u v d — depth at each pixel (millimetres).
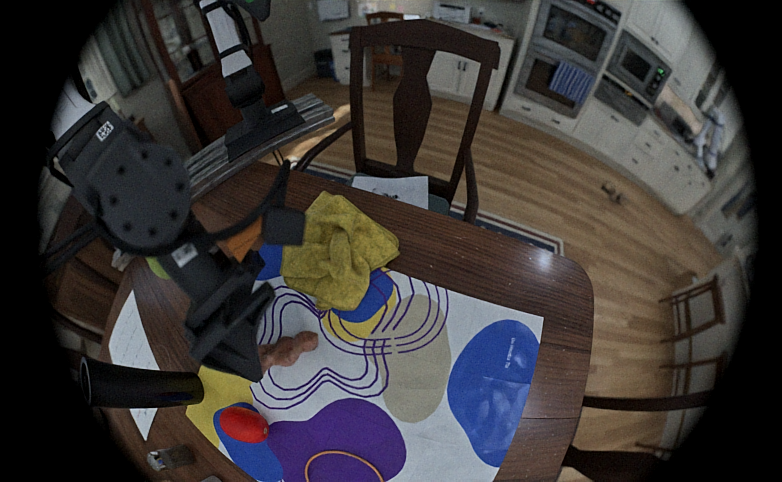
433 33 374
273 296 139
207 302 114
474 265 279
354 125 643
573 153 1742
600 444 368
